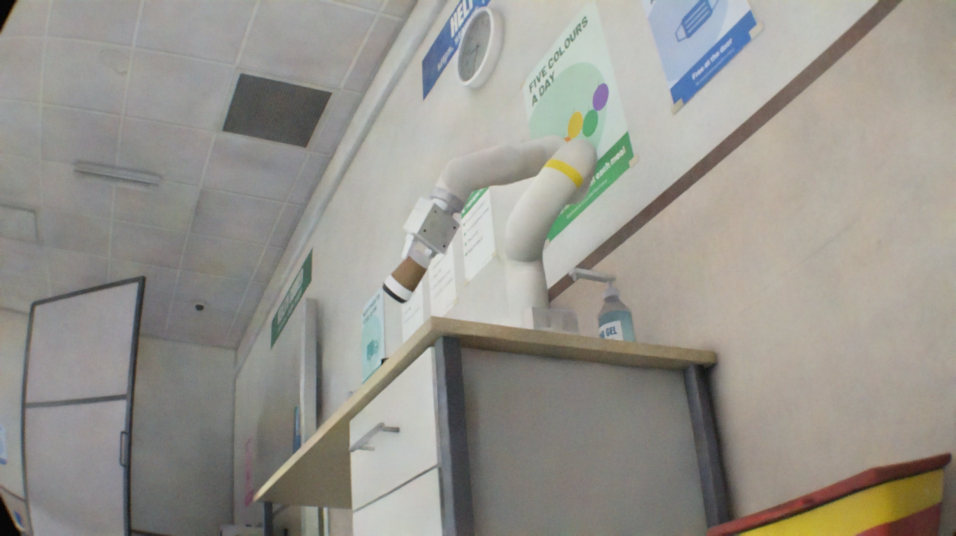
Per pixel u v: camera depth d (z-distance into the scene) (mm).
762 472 1257
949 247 962
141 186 4505
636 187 1747
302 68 3859
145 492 5982
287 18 3525
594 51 1998
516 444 1185
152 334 6671
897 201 1075
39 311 3590
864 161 1149
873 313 1095
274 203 4962
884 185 1104
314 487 2112
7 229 4784
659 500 1262
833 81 1229
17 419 5558
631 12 1861
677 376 1416
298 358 4581
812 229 1246
